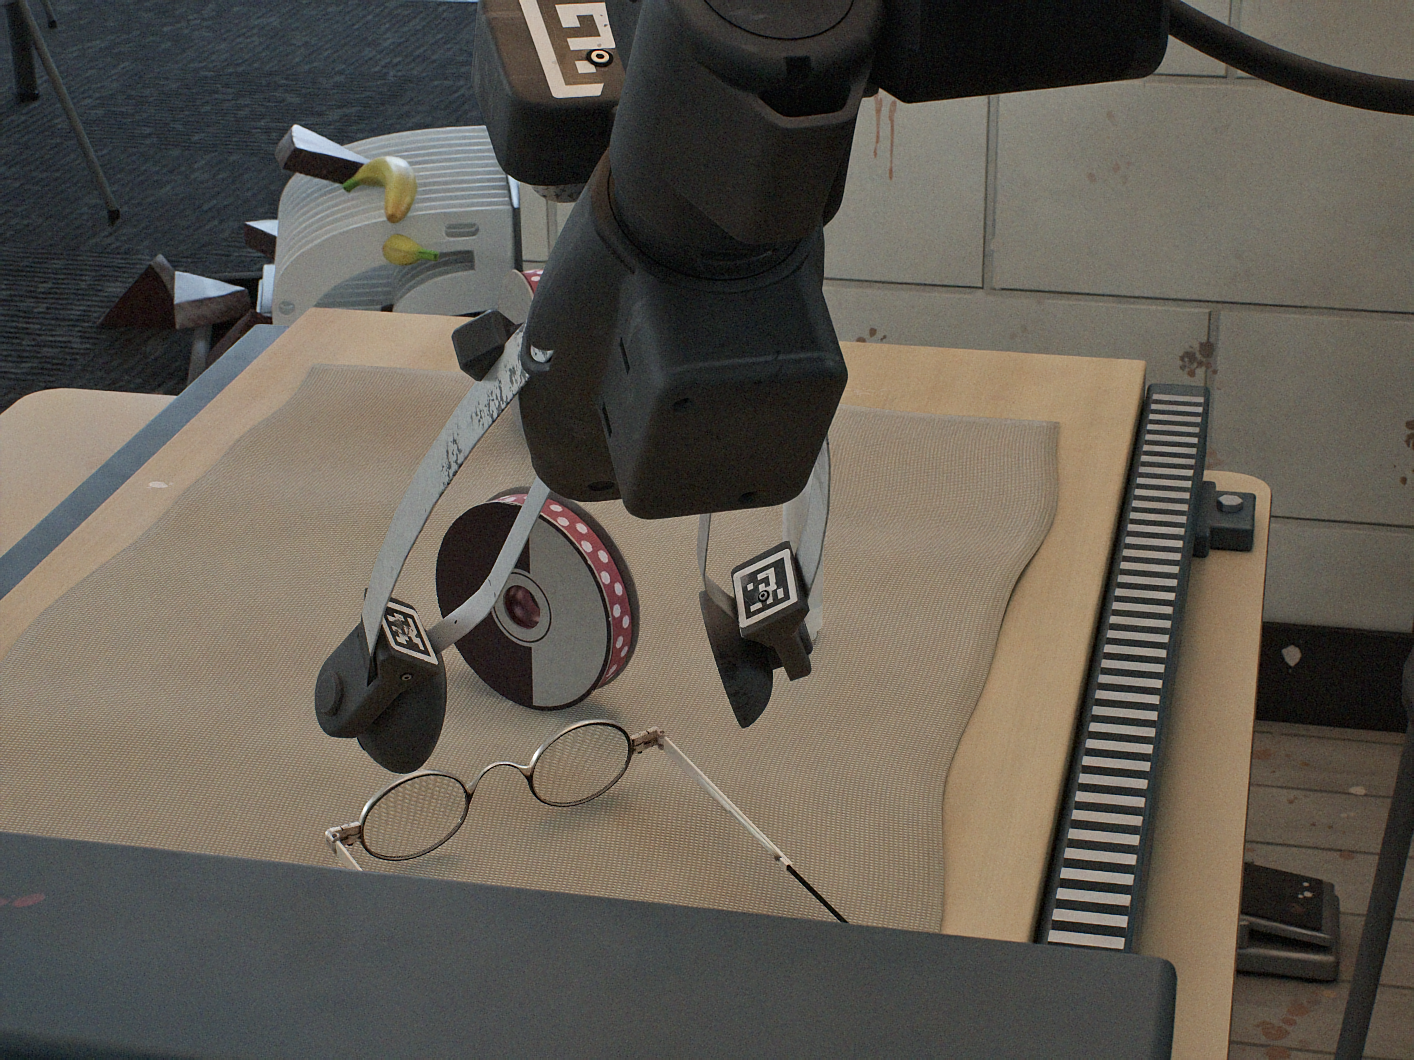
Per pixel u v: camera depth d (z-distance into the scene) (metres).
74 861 0.460
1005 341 2.402
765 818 0.840
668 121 0.513
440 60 4.771
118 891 0.451
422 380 1.193
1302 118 2.264
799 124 0.493
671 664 0.940
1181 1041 0.835
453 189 3.141
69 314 3.562
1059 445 1.121
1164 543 1.044
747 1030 0.412
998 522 1.046
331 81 4.648
